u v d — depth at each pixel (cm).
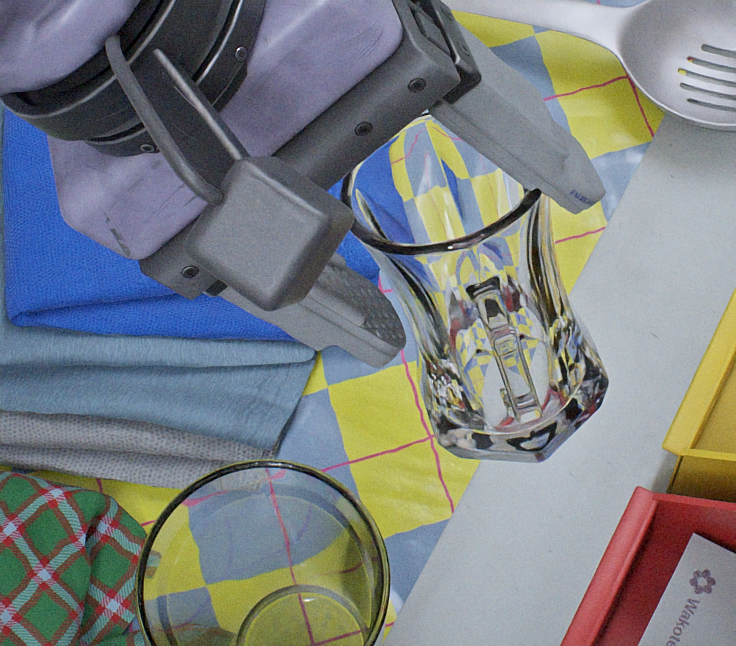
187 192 40.9
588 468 72.6
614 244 77.7
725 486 66.8
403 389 74.3
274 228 32.8
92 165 40.5
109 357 72.5
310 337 47.5
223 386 72.8
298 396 72.6
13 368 73.0
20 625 66.3
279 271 32.8
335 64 39.6
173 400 71.3
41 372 73.1
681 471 67.9
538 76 81.9
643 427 73.4
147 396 71.5
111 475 71.6
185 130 35.5
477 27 83.3
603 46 79.6
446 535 71.3
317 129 40.9
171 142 33.2
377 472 72.5
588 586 63.9
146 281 73.0
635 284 76.7
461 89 42.7
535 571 70.5
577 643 62.7
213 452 71.5
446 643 69.1
